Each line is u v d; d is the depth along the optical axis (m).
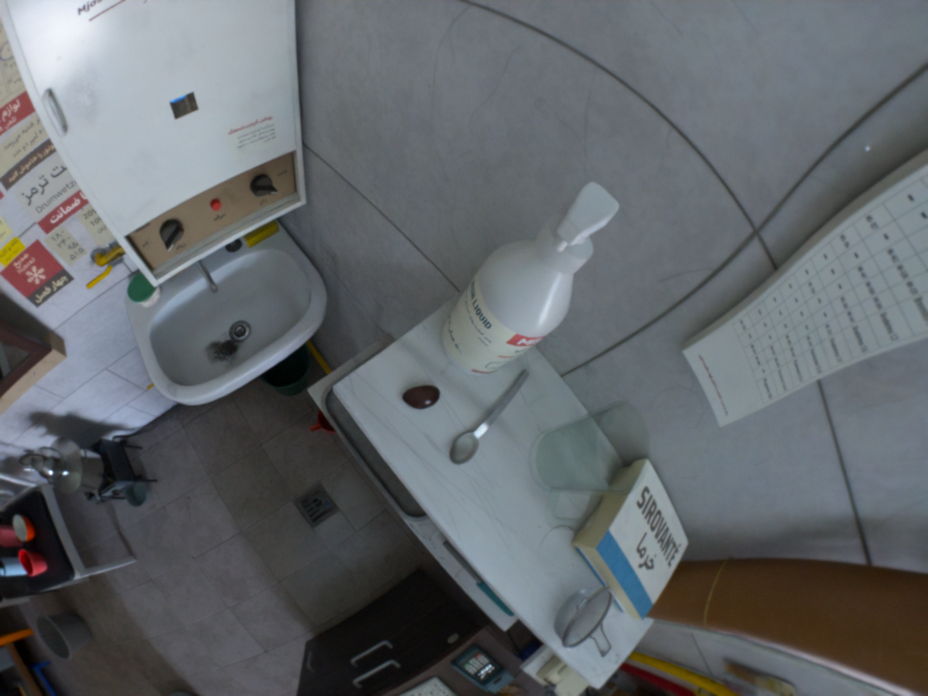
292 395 1.432
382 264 0.508
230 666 0.784
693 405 0.149
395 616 0.781
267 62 0.331
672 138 0.100
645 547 0.158
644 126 0.114
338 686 0.486
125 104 0.257
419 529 0.462
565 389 0.281
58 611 0.665
